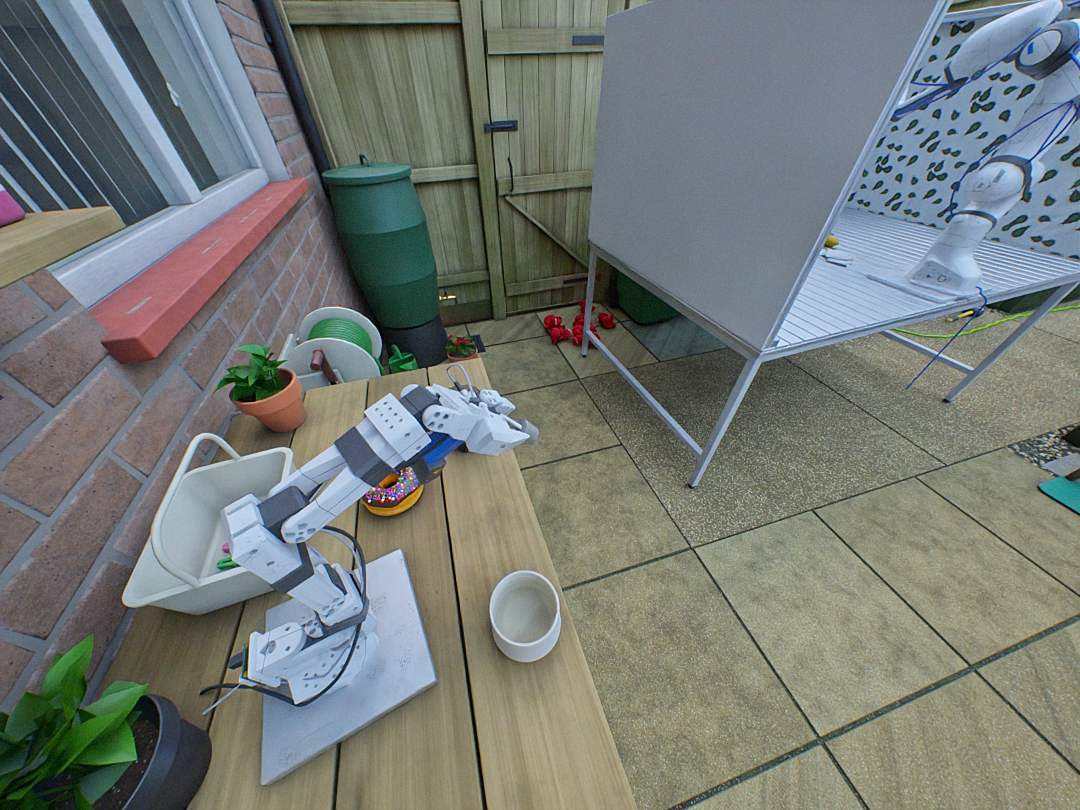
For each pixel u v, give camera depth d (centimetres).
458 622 44.8
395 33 177.1
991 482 160.7
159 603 40.9
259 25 153.0
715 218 112.8
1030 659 112.1
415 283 202.1
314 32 169.6
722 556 139.8
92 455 46.3
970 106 169.3
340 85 183.8
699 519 152.0
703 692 108.8
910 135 190.8
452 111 202.6
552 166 229.6
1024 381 211.9
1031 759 95.9
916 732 100.6
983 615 121.6
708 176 111.4
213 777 35.1
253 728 37.8
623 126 144.3
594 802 33.0
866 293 135.3
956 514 149.7
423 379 83.3
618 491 164.0
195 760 33.9
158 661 42.6
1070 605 122.9
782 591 129.5
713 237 115.3
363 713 37.1
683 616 124.5
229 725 38.0
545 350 255.2
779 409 201.1
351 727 36.3
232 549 24.0
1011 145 108.4
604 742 36.0
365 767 35.3
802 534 145.5
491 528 54.2
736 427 191.8
